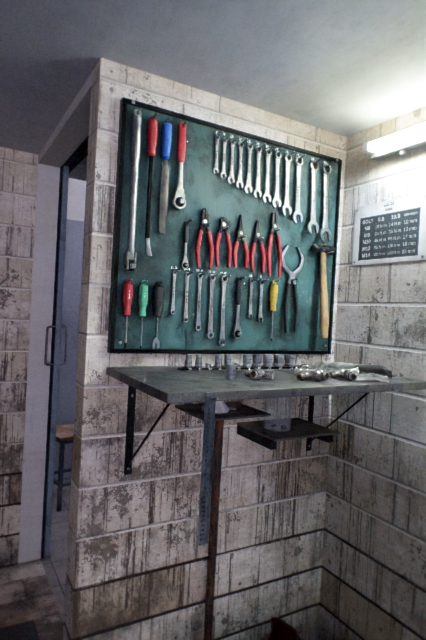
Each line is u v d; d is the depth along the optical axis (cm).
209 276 144.0
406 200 149.2
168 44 119.4
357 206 167.4
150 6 104.7
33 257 214.8
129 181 130.7
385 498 151.8
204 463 99.4
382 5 100.2
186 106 140.6
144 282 131.6
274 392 108.5
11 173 208.8
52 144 187.7
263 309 155.3
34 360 216.7
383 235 156.6
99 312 129.8
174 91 138.5
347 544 165.0
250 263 150.1
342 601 165.9
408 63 122.1
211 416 99.8
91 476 130.5
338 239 173.5
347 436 167.1
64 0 104.3
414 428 143.6
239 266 150.0
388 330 153.5
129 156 130.4
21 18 111.8
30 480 217.9
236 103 149.3
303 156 157.1
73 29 115.1
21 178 210.9
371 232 161.1
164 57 125.6
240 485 155.7
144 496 138.7
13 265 210.7
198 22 109.6
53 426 220.4
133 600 138.2
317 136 166.5
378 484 154.5
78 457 130.6
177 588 145.4
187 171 139.5
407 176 149.6
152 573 140.9
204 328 144.5
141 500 138.3
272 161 154.8
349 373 127.9
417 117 147.2
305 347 165.0
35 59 130.3
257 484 159.2
